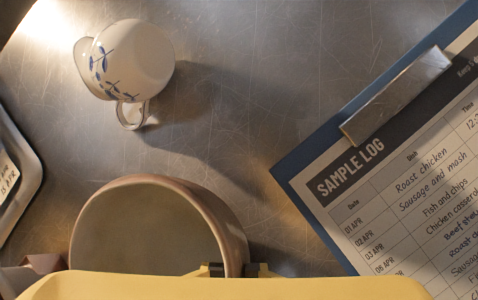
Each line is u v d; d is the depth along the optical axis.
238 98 0.316
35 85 0.387
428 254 0.259
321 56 0.297
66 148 0.367
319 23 0.299
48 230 0.368
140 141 0.341
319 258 0.288
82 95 0.365
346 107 0.285
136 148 0.341
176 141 0.330
